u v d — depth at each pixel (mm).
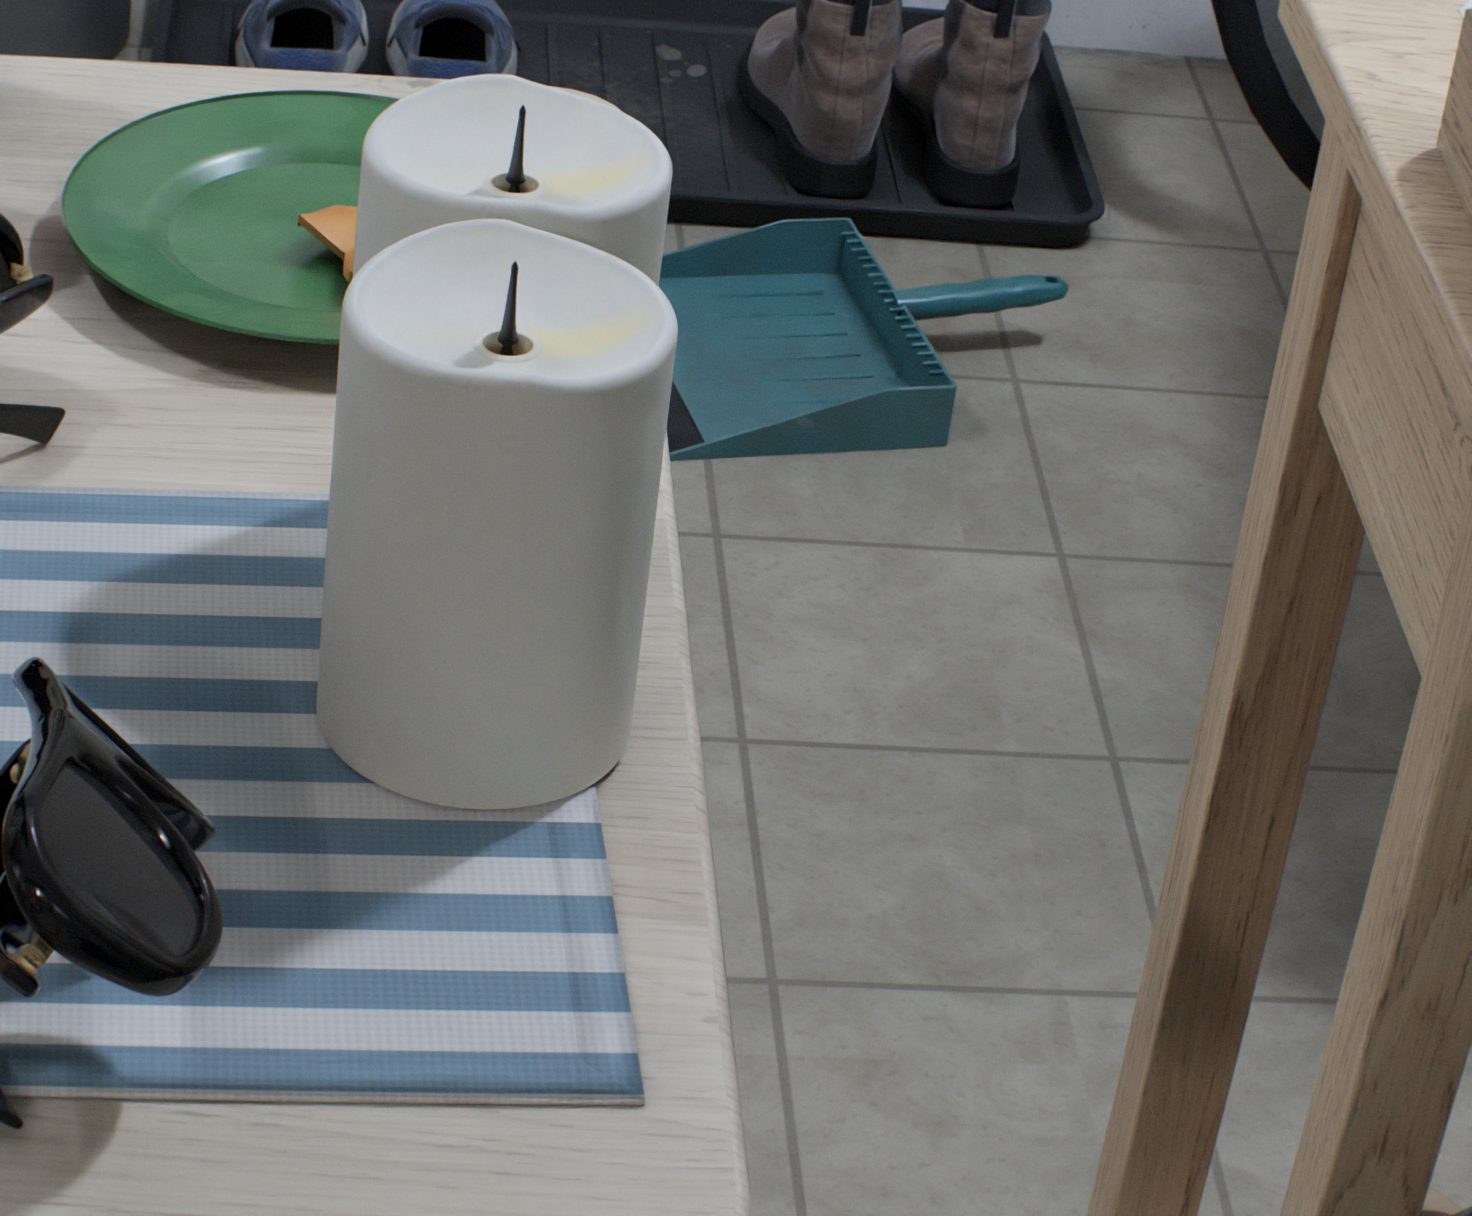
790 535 2494
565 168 1021
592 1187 854
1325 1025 2126
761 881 2180
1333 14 1309
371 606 941
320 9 2869
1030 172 2976
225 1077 867
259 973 900
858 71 2829
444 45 2996
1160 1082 1557
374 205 990
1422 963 1229
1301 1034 2117
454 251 954
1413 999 1237
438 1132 863
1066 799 2282
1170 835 2263
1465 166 1191
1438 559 1224
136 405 1114
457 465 908
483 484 910
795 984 2105
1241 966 1526
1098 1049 2087
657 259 1009
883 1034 2077
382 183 984
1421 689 1208
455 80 1029
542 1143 864
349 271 1166
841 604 2432
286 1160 849
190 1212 831
